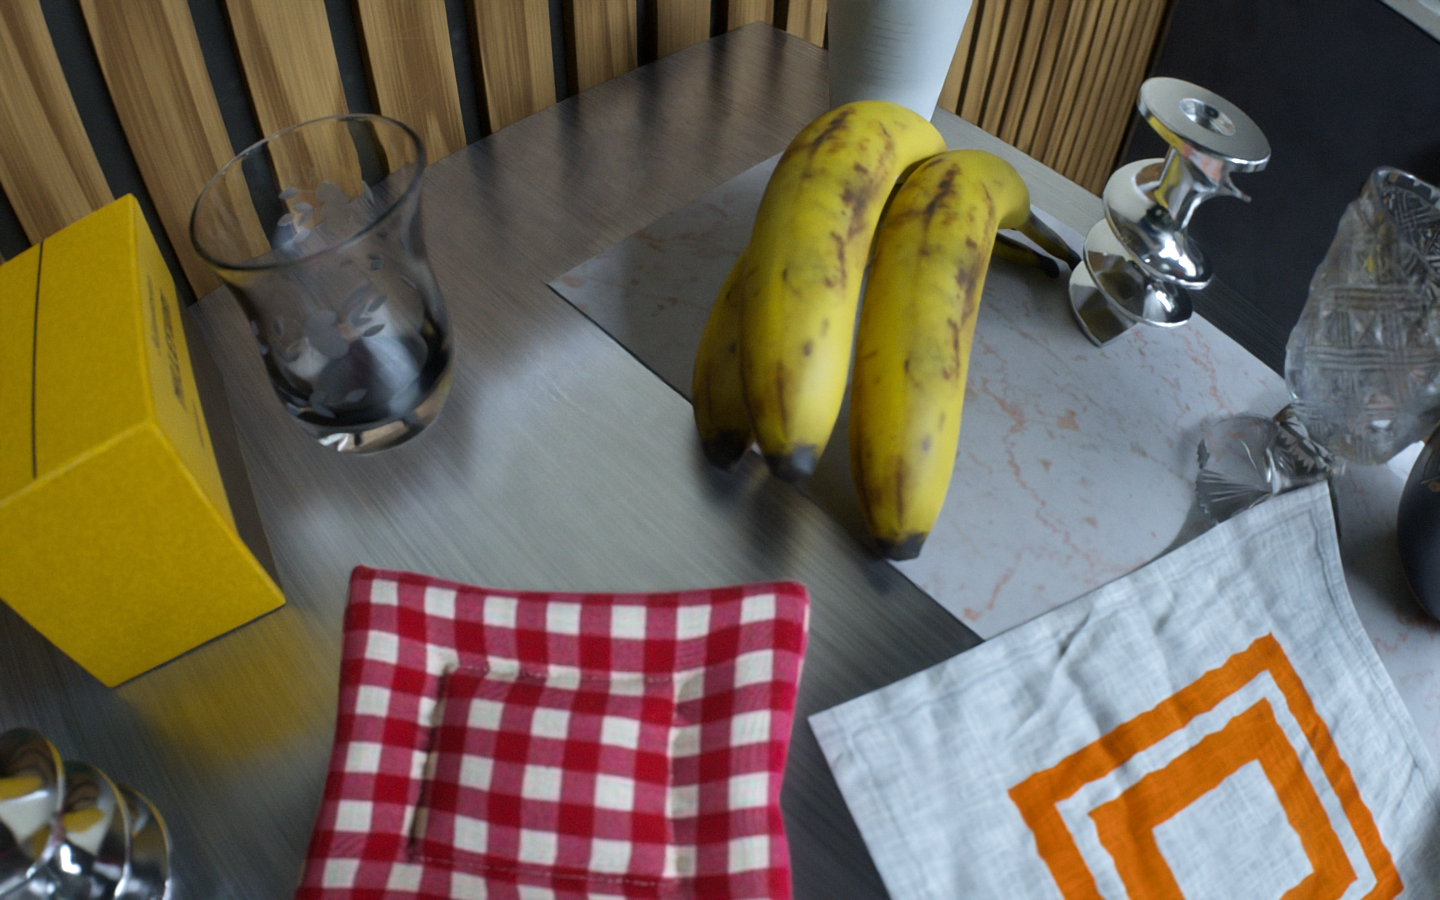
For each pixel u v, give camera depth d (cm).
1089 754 23.2
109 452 17.7
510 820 20.9
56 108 24.6
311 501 28.4
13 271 21.7
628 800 21.6
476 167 40.5
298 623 25.5
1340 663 24.4
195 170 31.8
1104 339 33.7
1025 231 35.0
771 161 40.9
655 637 24.9
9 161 24.0
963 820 22.2
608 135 42.3
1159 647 25.3
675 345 33.1
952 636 26.0
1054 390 32.3
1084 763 23.0
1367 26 85.9
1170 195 29.0
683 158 41.1
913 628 26.2
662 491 29.2
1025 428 31.1
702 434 28.5
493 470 29.5
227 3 28.0
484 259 36.2
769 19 53.7
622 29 45.5
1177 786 22.2
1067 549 27.8
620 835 21.0
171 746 22.3
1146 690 24.4
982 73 81.3
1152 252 30.0
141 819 19.5
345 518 28.1
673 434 30.7
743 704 23.4
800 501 29.1
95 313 20.3
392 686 23.4
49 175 26.0
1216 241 131.1
